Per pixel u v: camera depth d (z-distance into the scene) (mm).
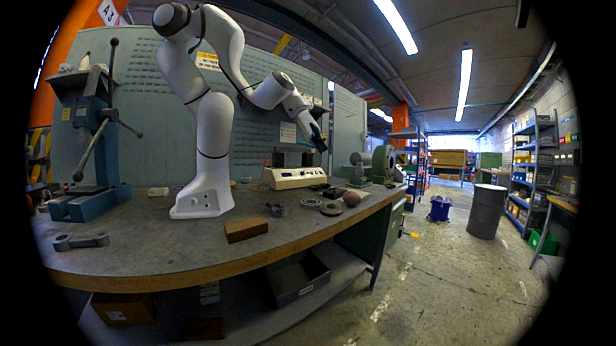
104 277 68
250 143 895
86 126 164
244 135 867
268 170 753
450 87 2075
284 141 1050
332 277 806
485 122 3185
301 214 422
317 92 1217
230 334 378
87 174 303
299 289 631
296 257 948
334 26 1242
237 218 367
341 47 1711
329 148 3747
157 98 537
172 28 204
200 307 474
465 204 2206
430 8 752
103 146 258
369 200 563
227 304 541
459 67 1428
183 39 266
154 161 562
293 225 350
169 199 436
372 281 825
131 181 483
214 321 397
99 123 221
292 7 1096
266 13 1067
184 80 300
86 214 136
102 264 82
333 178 1157
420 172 2290
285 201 541
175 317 360
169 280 138
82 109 142
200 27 257
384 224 800
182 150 653
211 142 368
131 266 116
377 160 1110
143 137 515
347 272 845
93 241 97
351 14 1135
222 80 744
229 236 245
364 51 1608
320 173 863
